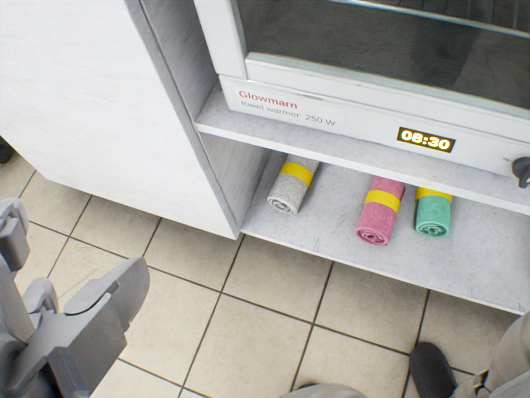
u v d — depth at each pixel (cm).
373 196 80.6
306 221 85.8
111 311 18.5
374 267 80.0
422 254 79.9
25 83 59.5
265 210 88.0
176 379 86.5
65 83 55.3
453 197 84.1
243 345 88.1
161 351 89.5
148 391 86.0
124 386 87.0
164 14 43.8
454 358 81.6
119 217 105.2
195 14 49.6
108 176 81.7
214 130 56.6
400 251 80.7
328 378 83.2
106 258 100.7
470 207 82.7
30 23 45.8
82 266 100.5
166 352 89.3
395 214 80.3
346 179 88.9
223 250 98.0
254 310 91.1
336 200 87.0
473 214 82.0
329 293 90.7
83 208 107.6
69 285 98.7
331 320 88.2
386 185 80.9
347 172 89.5
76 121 64.7
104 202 107.6
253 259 96.2
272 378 84.5
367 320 87.2
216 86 59.1
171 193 77.2
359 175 88.9
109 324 18.3
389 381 81.4
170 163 65.8
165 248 100.0
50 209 108.8
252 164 83.9
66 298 97.3
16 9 44.3
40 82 57.6
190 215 84.1
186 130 55.7
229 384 84.9
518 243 78.3
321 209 86.6
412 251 80.4
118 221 104.7
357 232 80.8
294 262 94.7
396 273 78.9
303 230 85.1
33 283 27.1
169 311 93.2
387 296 88.9
